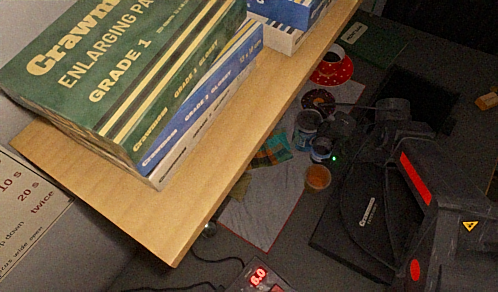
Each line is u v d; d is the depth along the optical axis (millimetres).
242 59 323
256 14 378
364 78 971
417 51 1011
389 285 645
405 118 571
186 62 257
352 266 675
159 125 258
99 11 292
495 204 327
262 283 659
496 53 1101
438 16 1107
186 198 310
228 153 331
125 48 267
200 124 323
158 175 294
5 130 345
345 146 676
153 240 292
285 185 820
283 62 385
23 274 473
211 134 342
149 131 249
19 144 349
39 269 497
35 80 256
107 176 325
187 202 308
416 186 419
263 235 762
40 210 435
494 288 323
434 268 329
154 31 275
